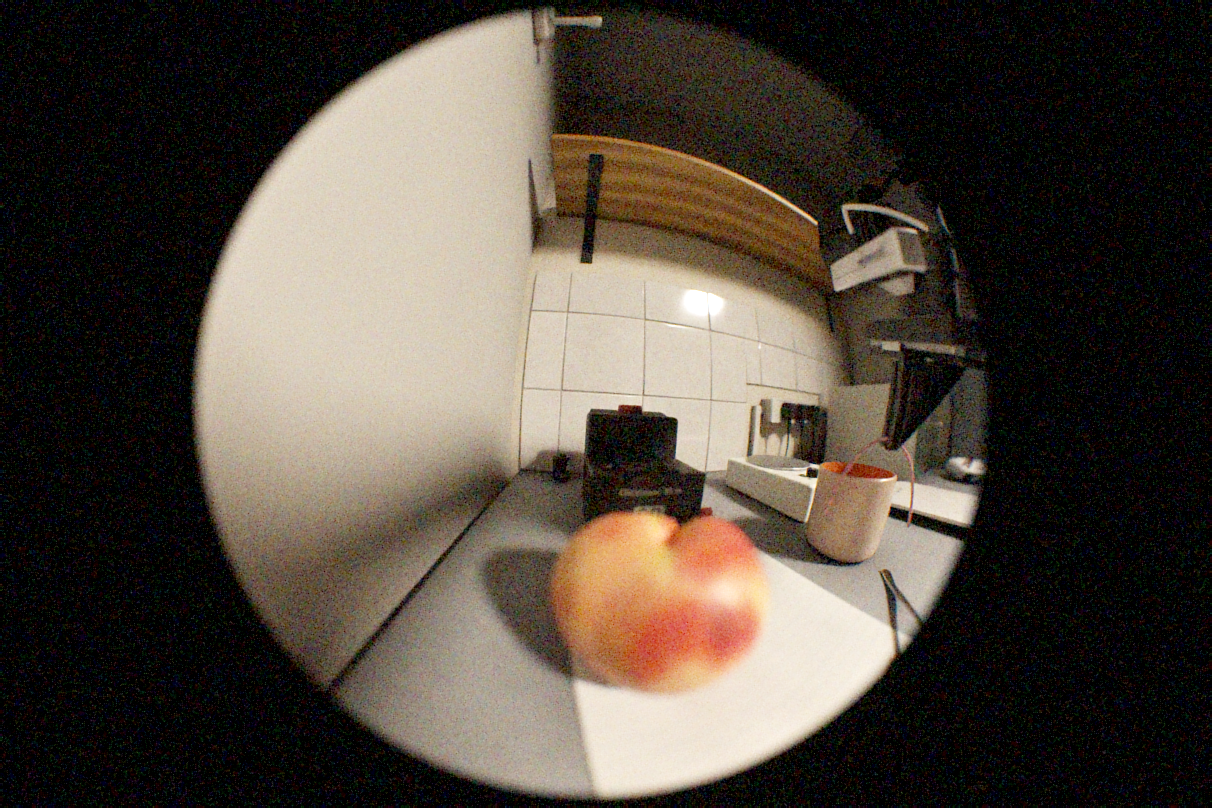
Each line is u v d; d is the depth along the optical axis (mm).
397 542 95
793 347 436
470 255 172
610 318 399
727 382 415
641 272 412
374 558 72
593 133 417
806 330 443
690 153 442
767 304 437
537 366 387
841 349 460
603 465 205
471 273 183
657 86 333
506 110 113
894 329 65
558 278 393
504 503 238
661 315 407
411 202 78
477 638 65
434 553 134
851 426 308
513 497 259
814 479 176
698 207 326
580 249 403
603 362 396
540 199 366
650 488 175
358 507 71
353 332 69
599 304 398
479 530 172
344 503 62
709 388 411
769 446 428
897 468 174
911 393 59
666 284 409
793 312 446
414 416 128
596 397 394
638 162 246
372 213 56
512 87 93
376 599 61
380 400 95
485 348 249
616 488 173
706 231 391
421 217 92
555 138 202
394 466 105
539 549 159
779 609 71
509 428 375
